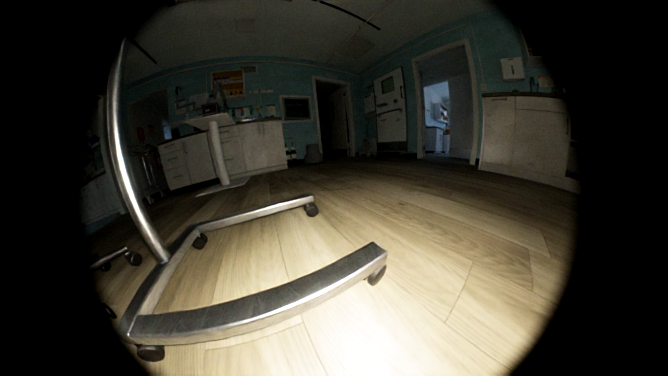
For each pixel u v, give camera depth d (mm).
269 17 889
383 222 407
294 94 2267
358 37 1485
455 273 179
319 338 129
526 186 424
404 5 681
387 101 2155
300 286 140
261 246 342
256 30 1058
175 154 1230
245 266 267
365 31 1329
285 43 1510
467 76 1407
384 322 140
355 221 435
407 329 120
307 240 362
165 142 1090
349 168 1528
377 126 2598
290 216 514
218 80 1420
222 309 98
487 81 777
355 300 185
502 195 408
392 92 1982
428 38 1108
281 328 141
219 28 761
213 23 635
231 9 558
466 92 1588
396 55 1756
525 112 386
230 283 214
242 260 285
